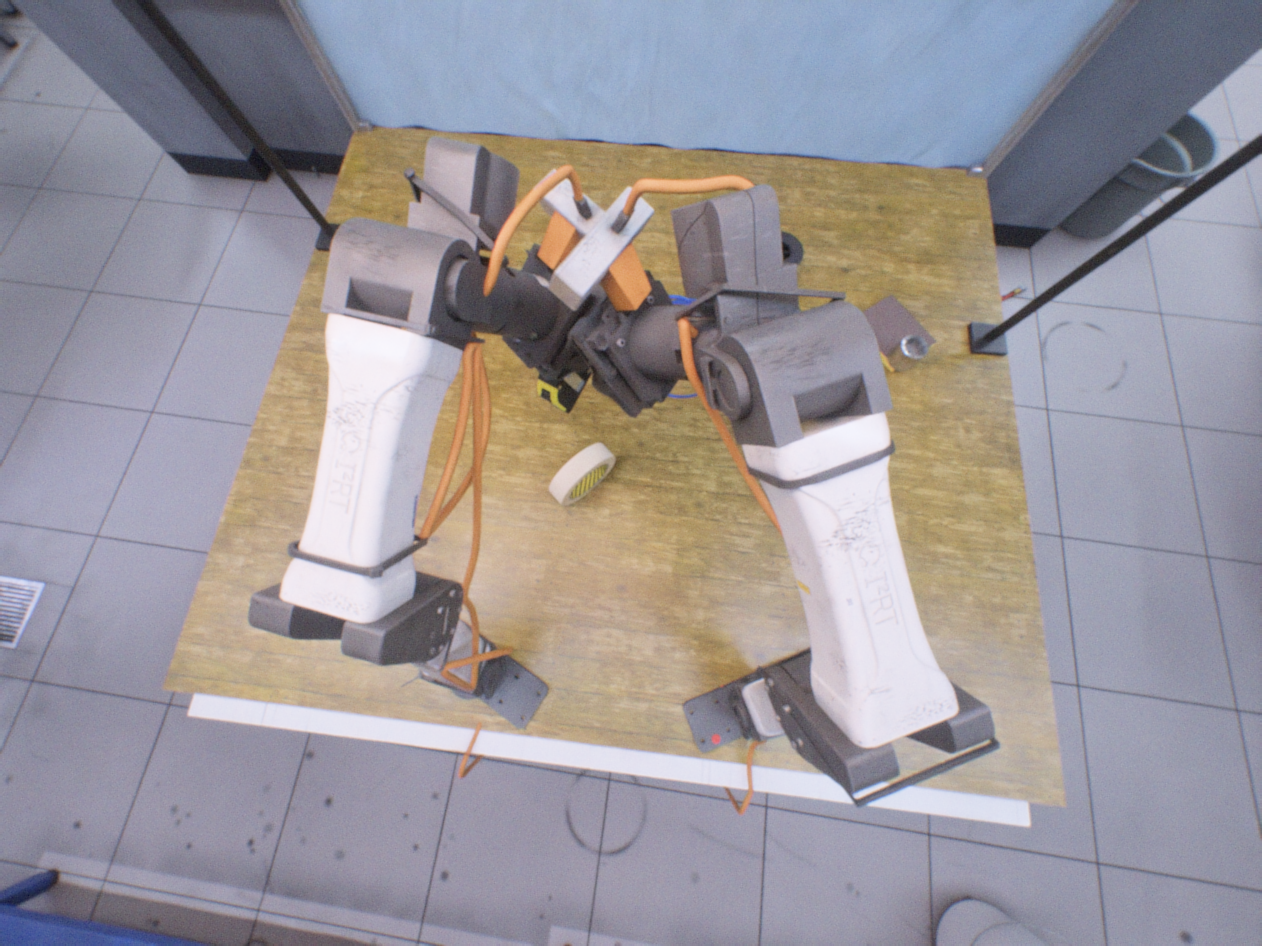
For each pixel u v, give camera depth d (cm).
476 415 34.9
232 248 184.0
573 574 73.7
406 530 31.5
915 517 75.5
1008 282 175.1
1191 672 138.0
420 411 29.3
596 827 129.3
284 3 78.1
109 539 153.1
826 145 93.6
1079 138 139.0
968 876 125.1
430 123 98.3
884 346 82.5
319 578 28.2
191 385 167.9
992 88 80.3
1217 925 121.5
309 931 123.8
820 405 24.3
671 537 75.1
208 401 166.1
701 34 77.3
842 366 23.4
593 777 132.8
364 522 27.9
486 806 131.1
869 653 25.3
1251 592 143.8
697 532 75.3
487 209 32.4
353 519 27.8
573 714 68.3
